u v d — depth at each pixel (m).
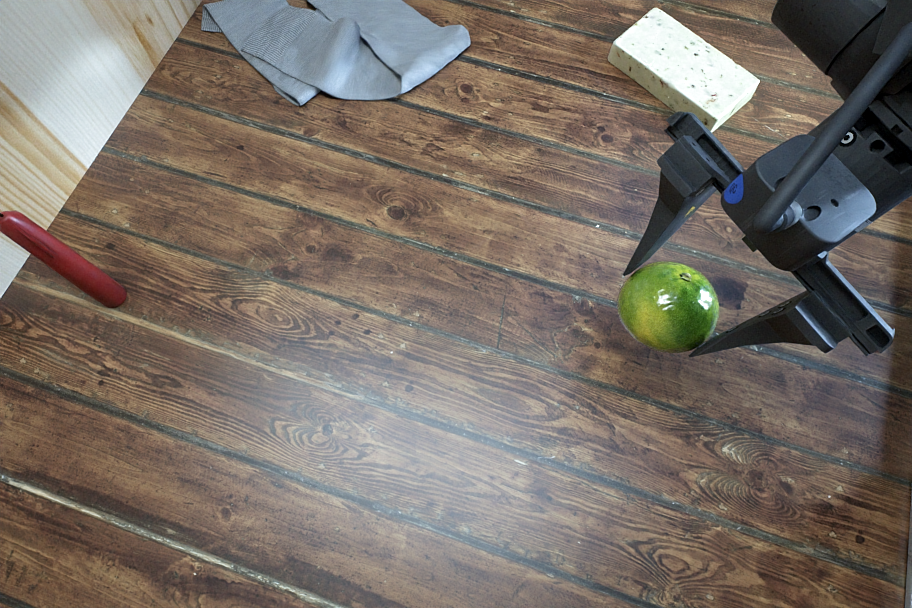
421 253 0.508
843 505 0.433
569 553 0.421
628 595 0.411
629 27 0.602
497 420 0.456
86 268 0.441
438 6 0.613
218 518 0.430
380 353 0.476
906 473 0.441
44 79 0.471
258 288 0.496
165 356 0.475
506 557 0.420
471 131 0.555
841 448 0.448
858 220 0.247
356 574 0.416
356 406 0.460
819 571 0.417
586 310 0.489
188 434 0.452
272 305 0.491
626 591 0.412
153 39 0.568
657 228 0.367
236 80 0.577
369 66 0.579
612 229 0.517
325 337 0.481
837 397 0.462
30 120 0.470
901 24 0.250
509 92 0.572
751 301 0.492
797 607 0.408
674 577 0.415
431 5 0.613
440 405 0.460
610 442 0.450
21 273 0.502
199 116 0.562
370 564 0.419
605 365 0.472
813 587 0.413
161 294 0.495
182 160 0.543
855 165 0.285
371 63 0.580
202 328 0.483
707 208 0.525
